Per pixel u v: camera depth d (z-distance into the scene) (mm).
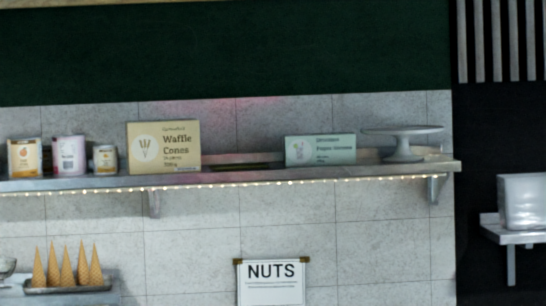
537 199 4632
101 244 4492
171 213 4508
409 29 4547
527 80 4583
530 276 4648
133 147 4244
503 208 4622
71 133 4362
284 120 4525
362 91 4545
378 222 4581
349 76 4537
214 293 4541
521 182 4622
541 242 4376
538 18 4585
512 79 4572
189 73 4483
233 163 4497
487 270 4631
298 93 4524
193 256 4526
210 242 4528
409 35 4548
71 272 4286
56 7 4424
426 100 4569
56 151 4279
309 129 4536
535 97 4607
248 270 4532
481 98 4588
